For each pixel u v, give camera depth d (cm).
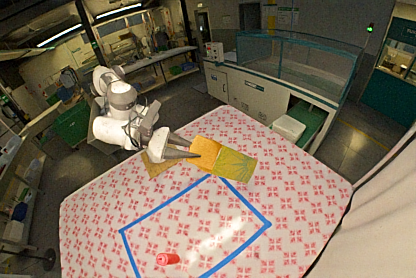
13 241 72.5
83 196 84.8
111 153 152.9
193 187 85.8
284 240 56.2
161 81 384.3
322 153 175.9
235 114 132.5
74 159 232.0
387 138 164.5
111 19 583.8
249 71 184.9
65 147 268.0
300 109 165.9
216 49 187.0
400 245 14.6
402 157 32.4
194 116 275.2
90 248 57.4
